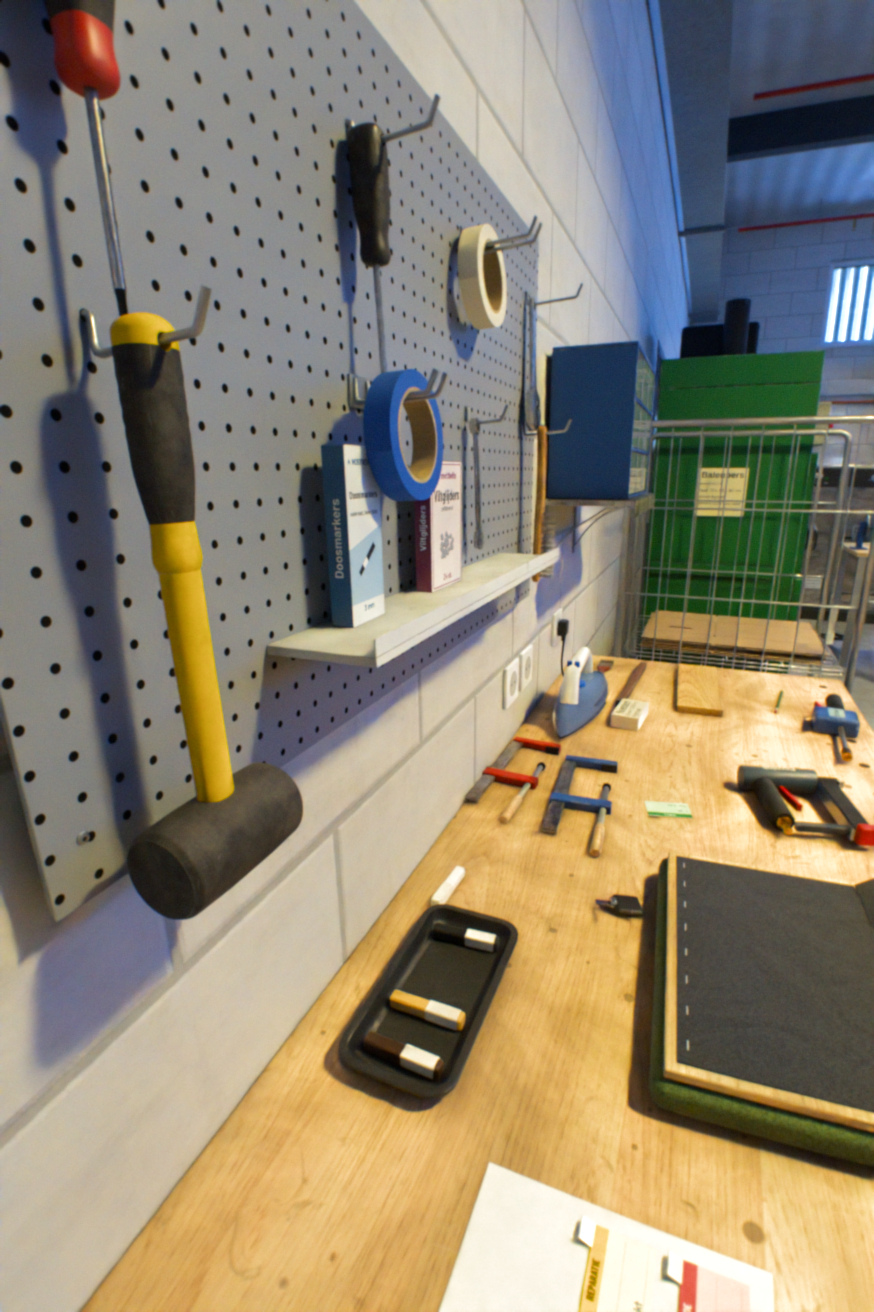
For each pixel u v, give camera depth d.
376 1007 0.620
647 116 2.234
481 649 1.044
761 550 2.614
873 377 6.043
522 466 1.073
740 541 2.636
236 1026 0.526
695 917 0.692
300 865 0.595
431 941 0.721
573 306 1.413
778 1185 0.461
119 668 0.353
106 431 0.328
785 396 2.425
